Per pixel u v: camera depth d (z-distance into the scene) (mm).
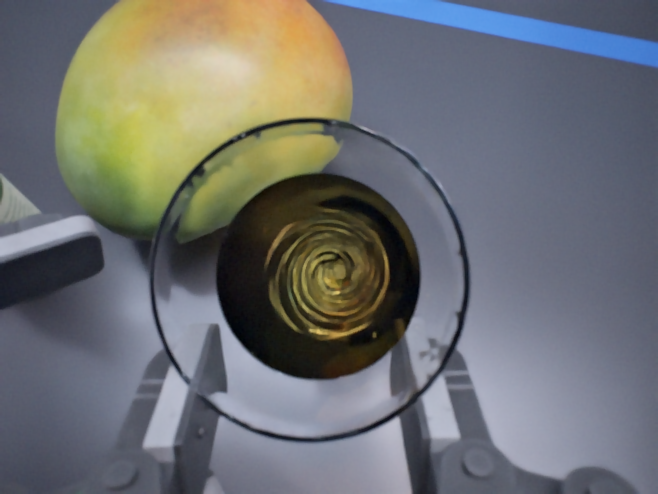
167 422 102
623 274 312
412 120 361
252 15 251
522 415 281
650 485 266
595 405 282
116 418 284
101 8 410
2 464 276
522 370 290
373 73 378
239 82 244
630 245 320
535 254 318
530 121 358
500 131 356
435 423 101
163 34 243
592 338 297
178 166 247
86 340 302
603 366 290
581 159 345
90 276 159
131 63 241
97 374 294
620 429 277
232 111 244
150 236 270
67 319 308
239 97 244
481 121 359
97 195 253
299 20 263
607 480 87
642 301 305
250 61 246
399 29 395
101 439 280
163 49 241
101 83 243
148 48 241
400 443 276
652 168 341
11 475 274
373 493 267
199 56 241
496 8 402
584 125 356
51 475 273
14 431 283
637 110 360
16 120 367
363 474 271
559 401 283
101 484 89
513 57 382
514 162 345
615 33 389
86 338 303
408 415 115
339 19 400
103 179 248
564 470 269
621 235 322
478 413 108
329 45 275
